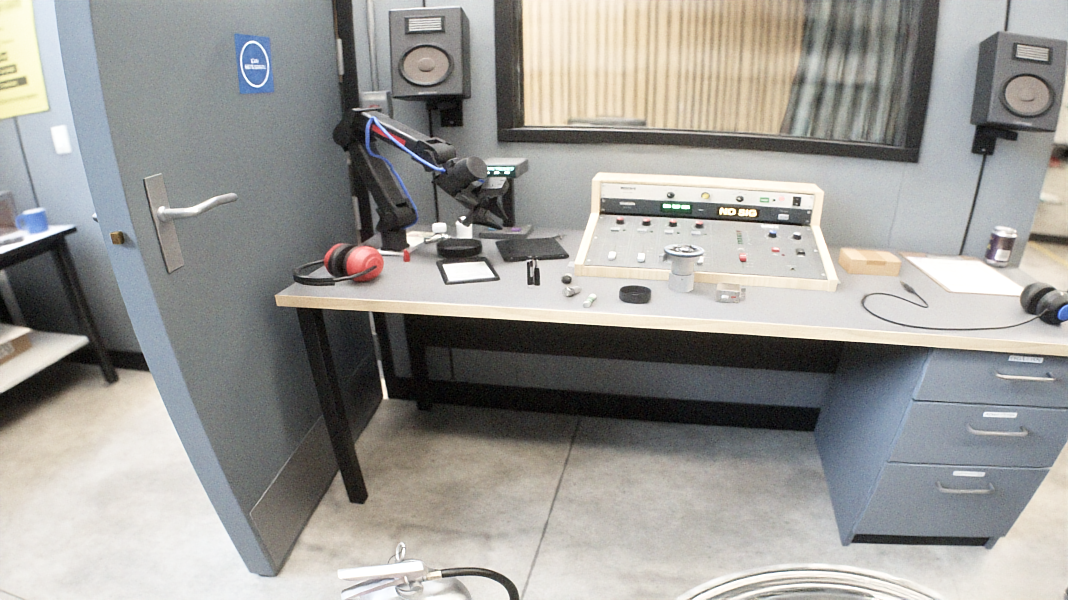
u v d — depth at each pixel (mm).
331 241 1693
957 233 1558
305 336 1379
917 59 1331
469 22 1490
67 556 1389
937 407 1191
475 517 1626
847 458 1570
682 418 2039
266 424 1371
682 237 1449
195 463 1182
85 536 1469
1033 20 1209
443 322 1937
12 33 1661
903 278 1380
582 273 1374
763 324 1135
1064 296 1087
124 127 842
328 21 1491
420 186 1771
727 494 1700
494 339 1939
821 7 1465
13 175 1994
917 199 1533
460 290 1299
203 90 1028
